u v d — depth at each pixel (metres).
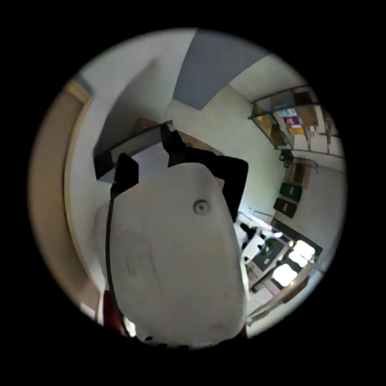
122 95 0.194
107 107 0.168
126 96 0.218
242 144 1.505
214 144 1.375
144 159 0.288
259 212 2.174
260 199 2.037
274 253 2.023
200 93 0.799
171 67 0.339
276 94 0.735
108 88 0.118
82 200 0.205
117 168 0.086
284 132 1.079
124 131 0.364
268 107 1.145
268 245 1.070
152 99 0.467
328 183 0.866
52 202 0.074
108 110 0.181
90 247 0.254
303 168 1.767
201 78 0.564
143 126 0.462
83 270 0.152
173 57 0.243
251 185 1.809
